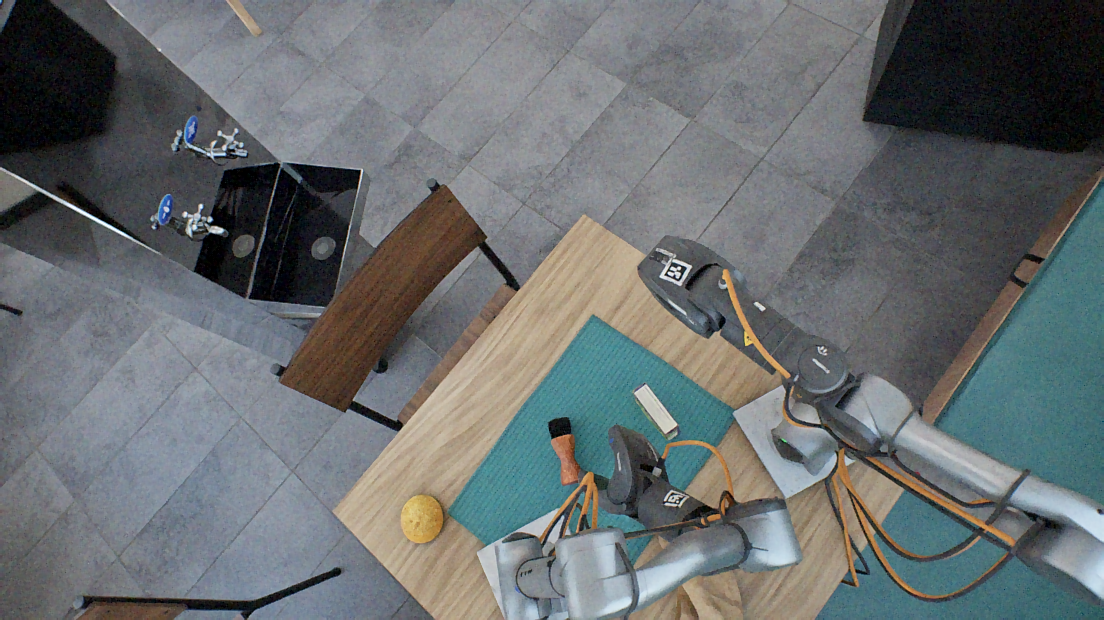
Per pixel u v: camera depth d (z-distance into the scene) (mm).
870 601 1176
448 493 1095
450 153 2230
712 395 1065
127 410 2133
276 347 1781
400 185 2223
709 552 611
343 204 1472
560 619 988
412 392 1971
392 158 2266
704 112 2100
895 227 1866
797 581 959
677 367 1094
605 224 2037
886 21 1908
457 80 2324
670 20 2241
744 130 2053
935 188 1881
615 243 1187
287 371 1141
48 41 916
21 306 2356
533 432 1101
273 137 2395
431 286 1345
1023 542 611
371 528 1100
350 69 2433
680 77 2159
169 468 2037
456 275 2072
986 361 1273
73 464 2104
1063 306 1278
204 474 2009
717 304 770
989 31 1524
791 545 688
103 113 1007
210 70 2566
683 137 2084
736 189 1993
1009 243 1793
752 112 2069
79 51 963
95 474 2078
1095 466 1180
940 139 1926
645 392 1016
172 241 1154
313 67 2470
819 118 2019
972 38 1557
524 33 2338
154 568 1939
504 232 2091
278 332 1605
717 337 1098
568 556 590
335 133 2347
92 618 1082
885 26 1906
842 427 713
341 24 2516
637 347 1114
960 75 1676
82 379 2205
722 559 626
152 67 1094
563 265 1192
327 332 1184
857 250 1864
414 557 1071
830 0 2151
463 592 1040
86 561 1987
